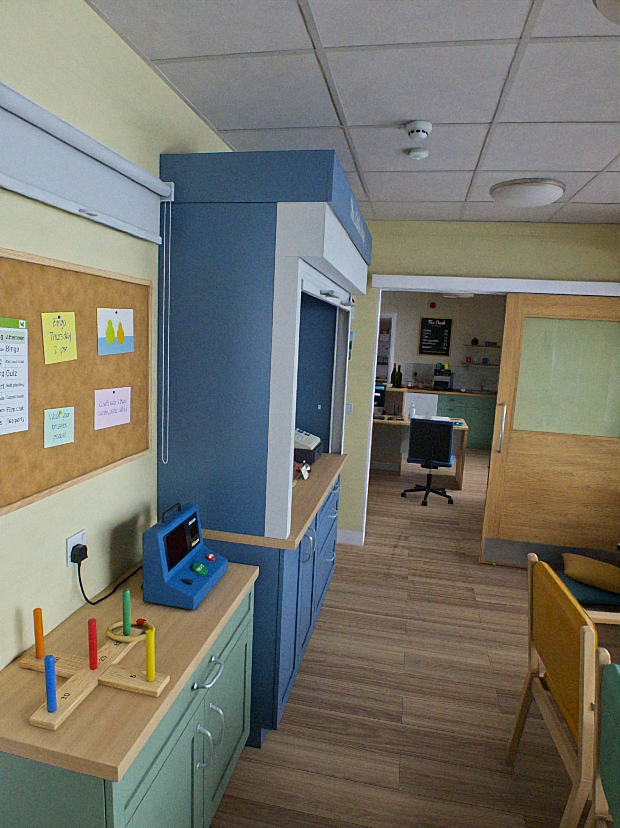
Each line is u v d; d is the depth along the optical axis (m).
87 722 1.101
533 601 1.903
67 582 1.494
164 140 1.838
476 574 3.771
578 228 3.551
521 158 2.383
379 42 1.501
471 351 8.613
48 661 1.078
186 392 1.916
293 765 1.997
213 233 1.810
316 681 2.510
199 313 1.862
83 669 1.248
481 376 8.629
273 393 1.847
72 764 1.014
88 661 1.280
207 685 1.410
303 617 2.493
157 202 1.728
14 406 1.218
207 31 1.484
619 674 1.224
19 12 1.136
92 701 1.166
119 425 1.682
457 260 3.747
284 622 2.026
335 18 1.394
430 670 2.633
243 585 1.758
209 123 2.156
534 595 1.886
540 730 2.233
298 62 1.640
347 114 2.017
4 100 1.023
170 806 1.314
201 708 1.468
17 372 1.218
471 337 8.581
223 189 1.781
